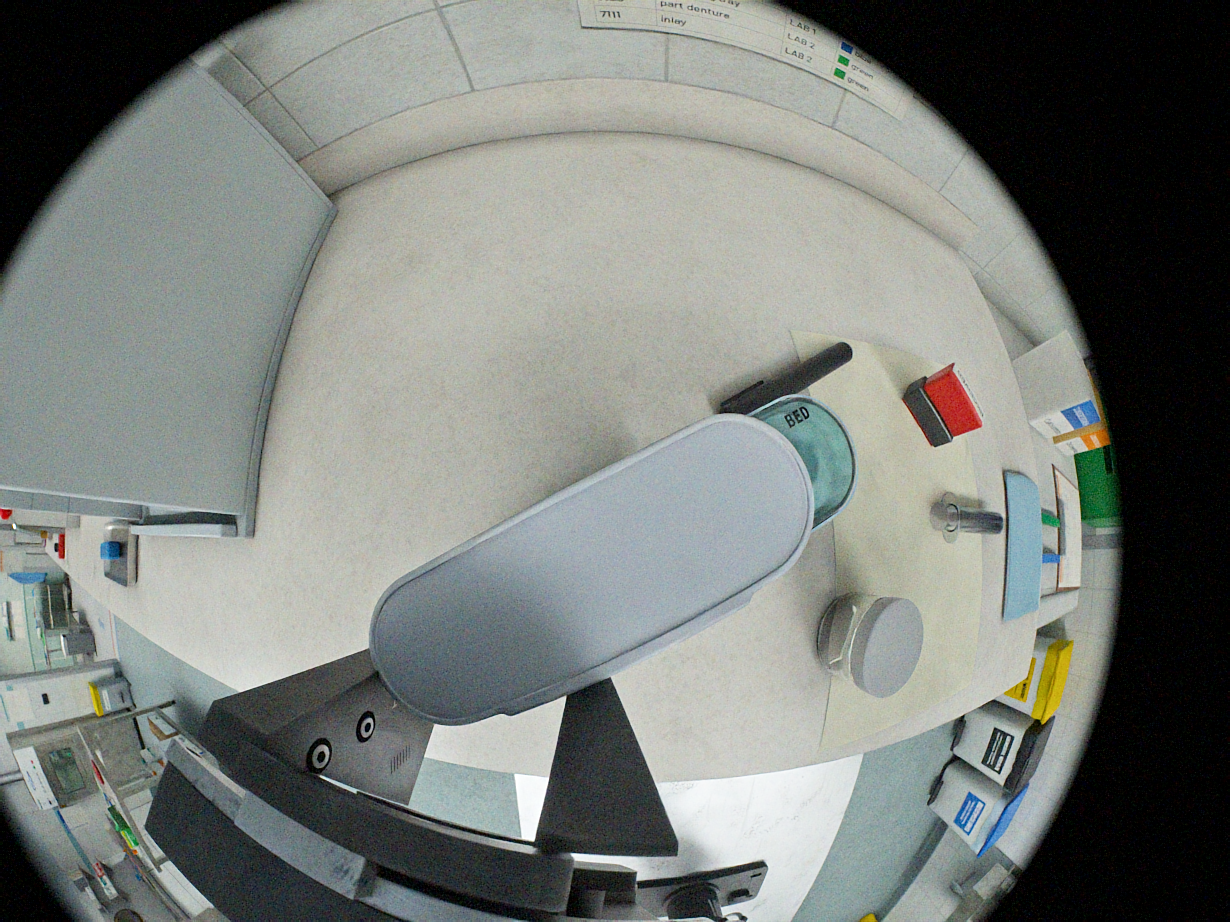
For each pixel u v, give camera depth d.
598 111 0.174
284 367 0.249
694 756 0.183
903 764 0.781
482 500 0.211
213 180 0.096
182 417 0.163
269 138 0.114
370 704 0.077
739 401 0.170
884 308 0.155
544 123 0.198
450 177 0.229
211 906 0.922
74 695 1.154
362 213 0.247
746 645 0.180
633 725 0.191
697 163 0.185
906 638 0.114
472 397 0.214
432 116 0.178
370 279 0.236
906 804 0.736
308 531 0.235
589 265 0.203
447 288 0.221
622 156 0.199
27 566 0.800
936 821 0.625
